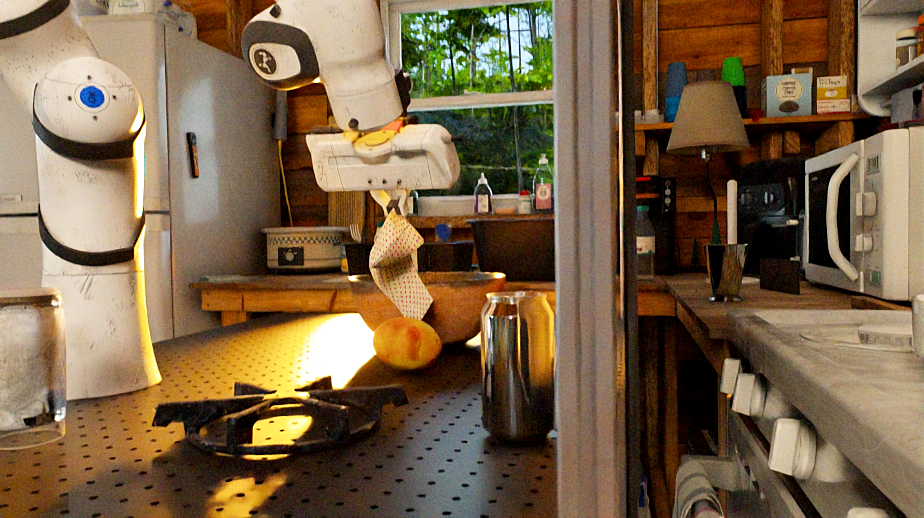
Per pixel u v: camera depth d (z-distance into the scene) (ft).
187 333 6.938
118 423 2.216
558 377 0.778
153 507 1.522
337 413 1.945
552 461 1.781
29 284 6.705
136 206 2.743
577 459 0.775
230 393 2.612
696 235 8.387
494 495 1.558
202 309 6.897
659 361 8.552
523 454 1.841
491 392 1.951
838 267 4.670
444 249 6.524
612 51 0.753
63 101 2.362
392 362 2.907
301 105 9.500
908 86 5.936
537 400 1.925
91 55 2.799
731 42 8.230
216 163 7.467
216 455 1.875
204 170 7.249
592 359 0.780
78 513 1.496
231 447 1.850
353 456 1.847
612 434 0.763
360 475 1.701
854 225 4.314
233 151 7.799
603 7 0.751
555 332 4.051
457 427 2.106
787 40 8.091
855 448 1.412
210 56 7.377
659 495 7.211
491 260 6.380
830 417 1.576
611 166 0.755
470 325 3.418
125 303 2.692
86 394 2.565
